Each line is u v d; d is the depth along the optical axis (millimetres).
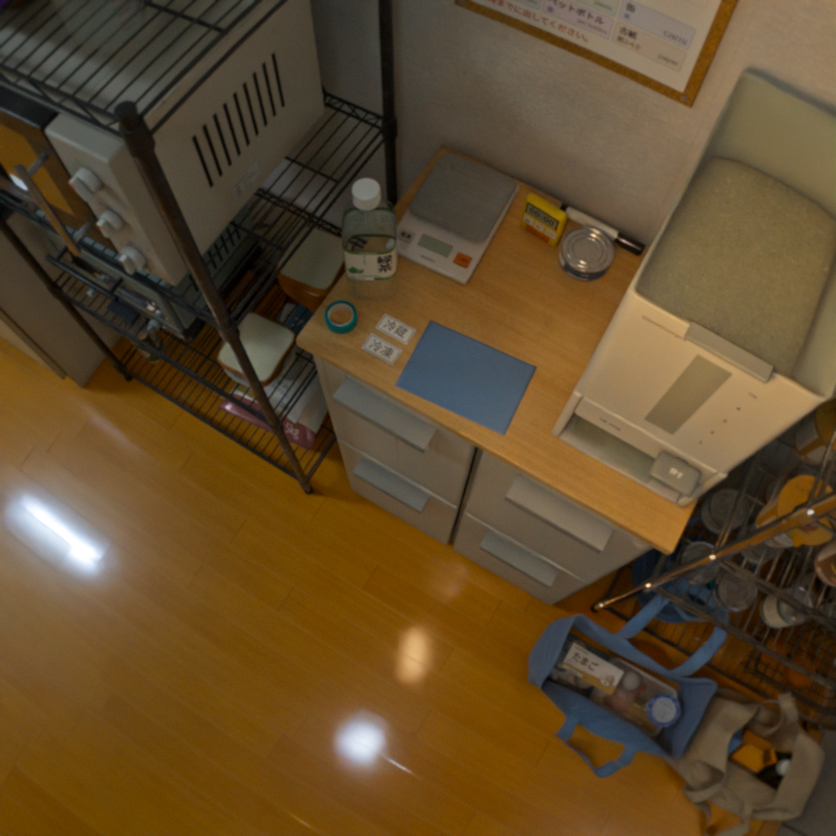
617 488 959
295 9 884
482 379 1012
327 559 1784
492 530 1373
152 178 685
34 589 1750
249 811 1578
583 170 1058
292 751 1628
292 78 971
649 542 944
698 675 1681
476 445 993
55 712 1647
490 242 1087
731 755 1449
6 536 1796
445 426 997
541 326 1040
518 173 1146
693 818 1564
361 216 972
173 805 1579
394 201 1310
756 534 884
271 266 1028
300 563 1780
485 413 995
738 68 761
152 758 1616
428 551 1790
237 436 1891
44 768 1599
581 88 923
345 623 1731
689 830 1554
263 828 1565
